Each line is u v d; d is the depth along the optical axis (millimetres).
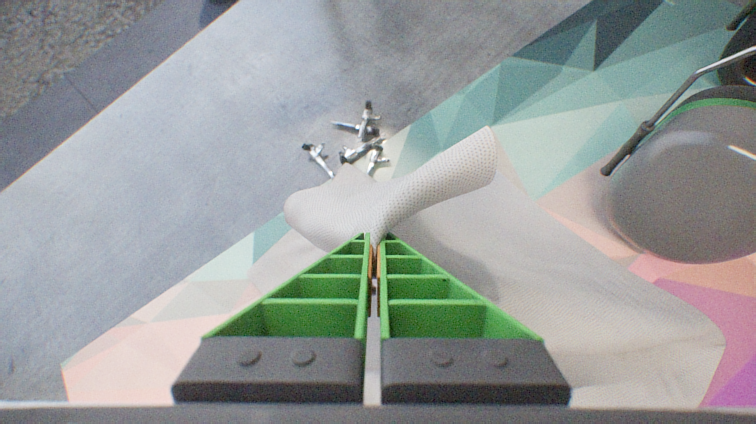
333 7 402
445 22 367
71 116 1649
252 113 359
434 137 315
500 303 175
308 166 324
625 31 328
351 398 64
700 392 214
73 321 300
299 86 364
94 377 278
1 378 290
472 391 63
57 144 1592
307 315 88
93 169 362
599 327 195
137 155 361
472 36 355
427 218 239
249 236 305
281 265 289
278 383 63
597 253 255
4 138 1660
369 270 106
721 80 284
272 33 401
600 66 318
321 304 87
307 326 90
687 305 222
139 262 312
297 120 347
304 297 103
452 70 342
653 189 193
